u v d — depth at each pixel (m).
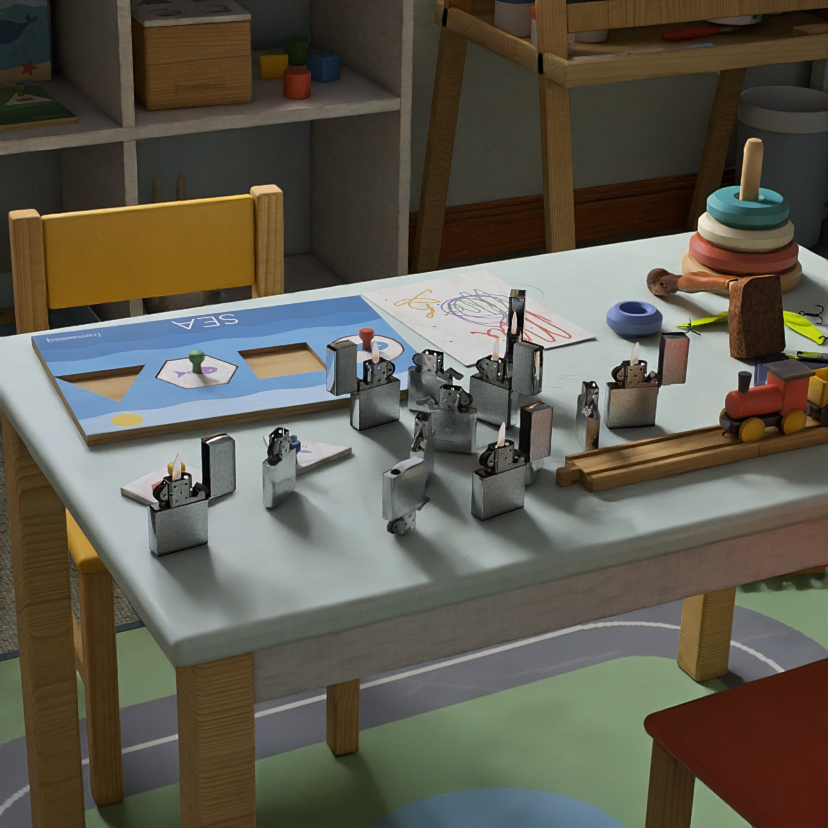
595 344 1.600
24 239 1.803
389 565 1.252
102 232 1.836
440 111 2.946
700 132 3.351
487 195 3.206
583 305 1.680
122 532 1.284
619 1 2.649
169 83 2.560
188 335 1.574
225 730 1.227
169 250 1.870
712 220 1.719
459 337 1.604
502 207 3.216
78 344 1.552
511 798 1.850
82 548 1.710
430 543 1.280
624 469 1.361
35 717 1.685
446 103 2.942
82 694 1.996
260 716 1.967
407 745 1.926
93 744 1.788
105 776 1.806
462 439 1.398
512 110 3.162
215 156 2.921
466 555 1.267
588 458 1.376
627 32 2.841
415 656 1.286
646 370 1.435
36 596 1.635
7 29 2.642
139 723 1.950
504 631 1.313
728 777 1.418
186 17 2.536
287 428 1.438
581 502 1.339
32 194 2.814
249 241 1.899
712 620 2.012
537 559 1.267
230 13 2.563
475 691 2.018
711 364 1.567
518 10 2.776
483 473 1.300
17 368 1.527
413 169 3.122
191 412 1.438
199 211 1.865
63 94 2.634
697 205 3.303
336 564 1.252
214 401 1.457
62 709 1.693
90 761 1.813
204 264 1.890
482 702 2.000
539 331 1.620
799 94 3.323
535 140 3.205
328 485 1.354
